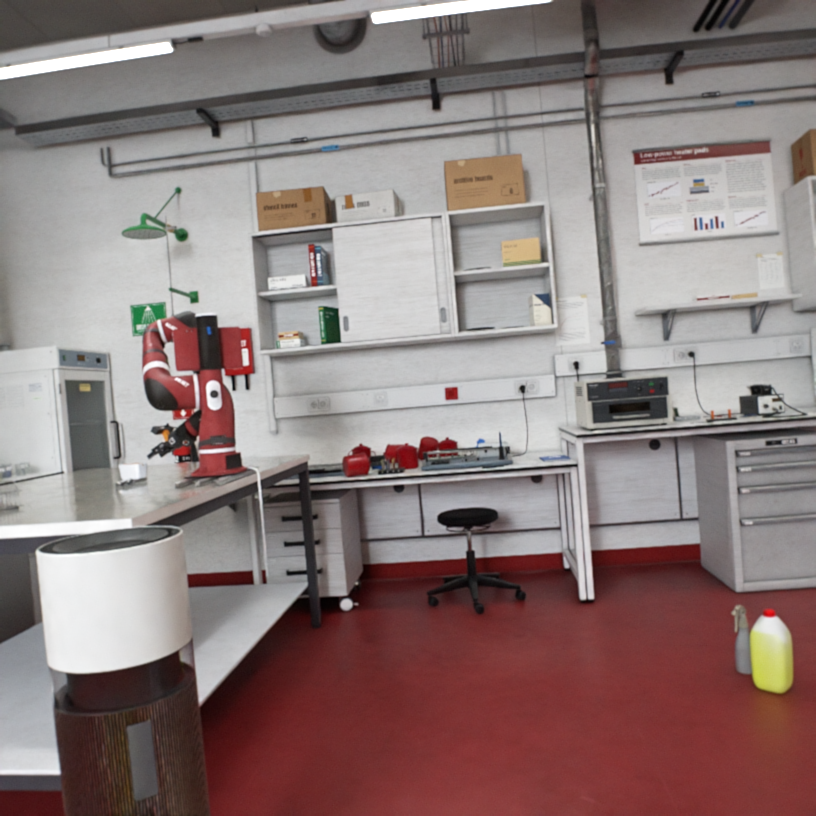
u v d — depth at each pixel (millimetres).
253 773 2226
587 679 2742
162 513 1984
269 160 4578
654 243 4348
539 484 4381
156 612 1144
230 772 2242
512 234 4416
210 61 4603
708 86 4308
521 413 4457
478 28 4434
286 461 3304
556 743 2265
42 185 4730
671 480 4305
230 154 4602
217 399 2641
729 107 4299
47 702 2328
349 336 4218
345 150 4530
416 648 3246
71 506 2176
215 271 4626
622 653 2973
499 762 2178
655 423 3792
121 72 4662
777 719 2280
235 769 2259
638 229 4366
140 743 1115
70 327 4730
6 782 1873
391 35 4487
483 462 3834
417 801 1999
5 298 4771
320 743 2396
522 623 3471
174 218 4646
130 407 4700
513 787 2030
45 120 4720
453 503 4434
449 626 3518
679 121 4329
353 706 2674
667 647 2993
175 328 2935
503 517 4406
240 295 4614
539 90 4406
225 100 4291
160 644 1146
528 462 3893
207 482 2539
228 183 4607
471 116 4449
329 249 4527
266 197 4256
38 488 2904
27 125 4417
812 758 2026
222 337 2714
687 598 3630
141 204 4666
